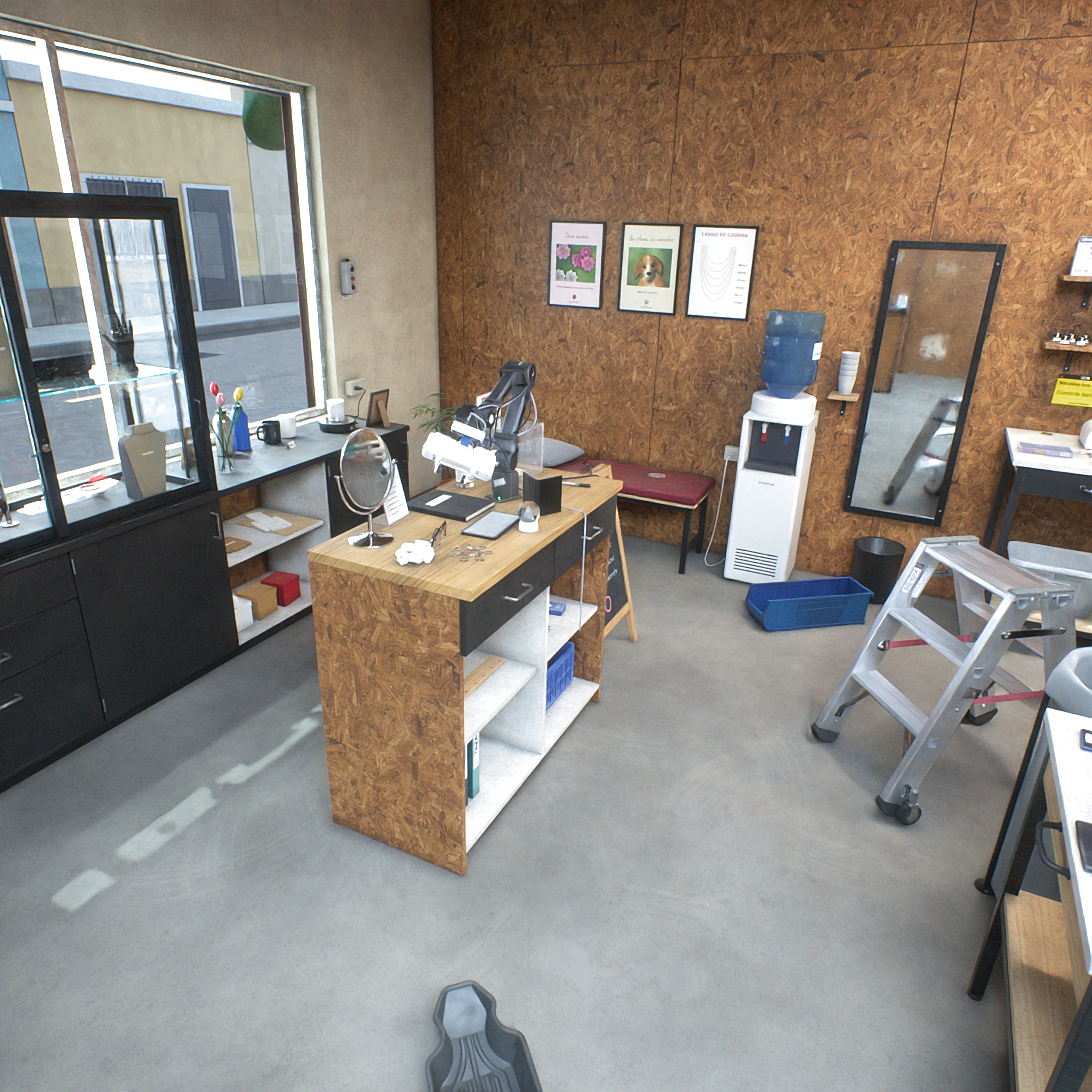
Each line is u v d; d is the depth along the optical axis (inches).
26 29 98.78
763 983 75.67
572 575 113.42
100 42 107.19
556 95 157.77
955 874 89.27
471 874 87.24
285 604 137.75
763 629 142.60
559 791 100.39
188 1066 66.76
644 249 160.01
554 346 176.07
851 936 81.01
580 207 163.11
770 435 151.87
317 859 88.63
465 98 166.26
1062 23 120.74
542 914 82.47
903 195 137.29
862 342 147.94
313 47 137.30
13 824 92.31
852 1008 73.50
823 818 97.16
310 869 87.24
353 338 161.33
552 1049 69.03
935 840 94.18
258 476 121.92
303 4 133.57
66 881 84.72
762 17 137.80
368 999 72.95
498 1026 67.76
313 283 152.07
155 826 92.66
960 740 112.97
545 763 105.51
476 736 91.03
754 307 154.43
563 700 113.40
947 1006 73.97
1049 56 122.68
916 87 131.42
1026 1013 58.91
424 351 184.61
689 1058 68.64
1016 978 61.66
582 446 181.26
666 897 85.03
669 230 156.60
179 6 113.70
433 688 79.14
